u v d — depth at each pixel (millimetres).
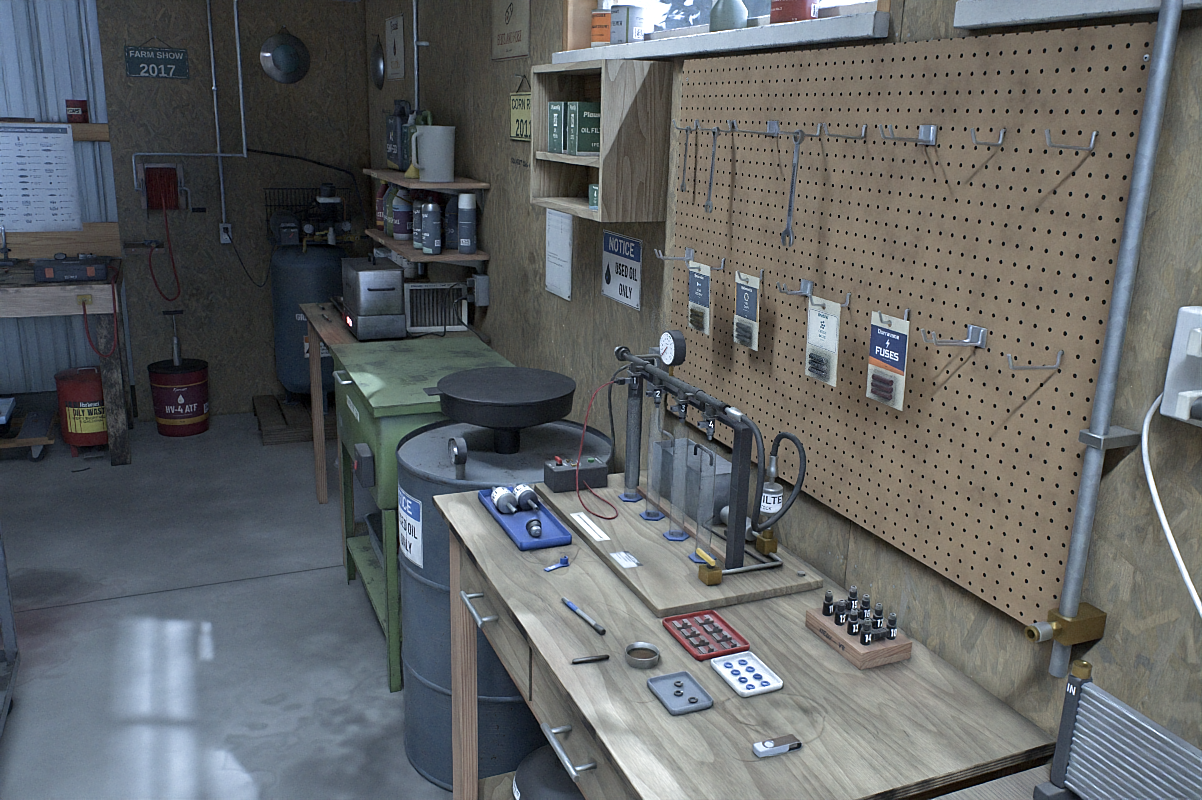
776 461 1860
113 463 4901
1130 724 1163
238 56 5257
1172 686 1227
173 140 5293
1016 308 1378
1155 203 1195
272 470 4911
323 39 5455
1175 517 1204
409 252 3699
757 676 1534
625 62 2233
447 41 4017
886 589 1724
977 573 1488
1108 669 1312
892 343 1571
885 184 1608
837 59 1695
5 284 4490
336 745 2804
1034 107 1321
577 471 2125
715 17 2096
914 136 1537
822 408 1817
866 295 1675
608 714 1429
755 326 1945
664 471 2186
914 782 1301
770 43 1861
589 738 1490
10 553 3928
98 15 5014
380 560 3489
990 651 1507
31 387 5468
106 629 3384
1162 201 1186
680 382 1918
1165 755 1124
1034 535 1381
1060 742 1256
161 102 5225
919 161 1531
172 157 5312
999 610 1483
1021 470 1393
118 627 3399
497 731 2547
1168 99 1169
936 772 1322
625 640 1632
